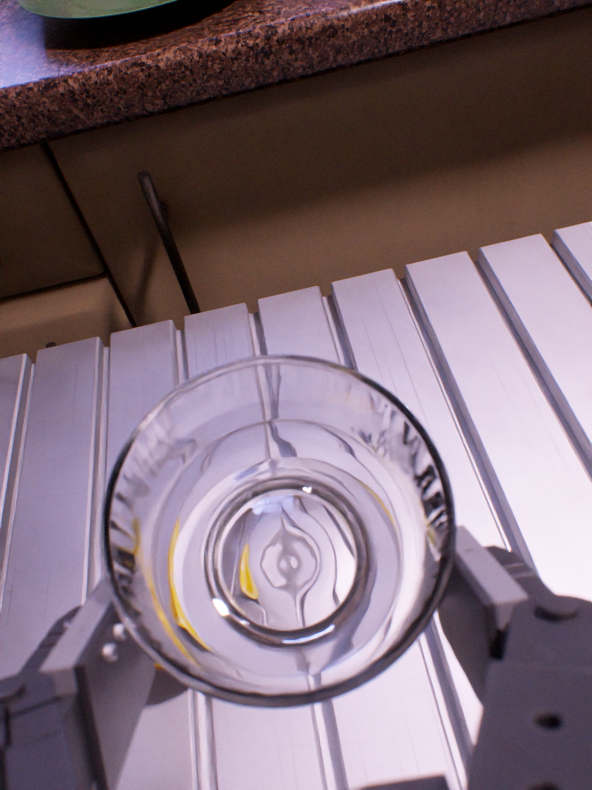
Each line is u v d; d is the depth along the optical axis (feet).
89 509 1.272
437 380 1.335
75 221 1.829
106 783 0.315
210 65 1.470
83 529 1.241
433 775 0.209
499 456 1.198
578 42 1.681
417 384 1.334
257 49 1.462
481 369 1.332
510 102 1.771
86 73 1.454
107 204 1.788
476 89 1.726
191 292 1.932
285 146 1.751
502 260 1.526
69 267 1.922
